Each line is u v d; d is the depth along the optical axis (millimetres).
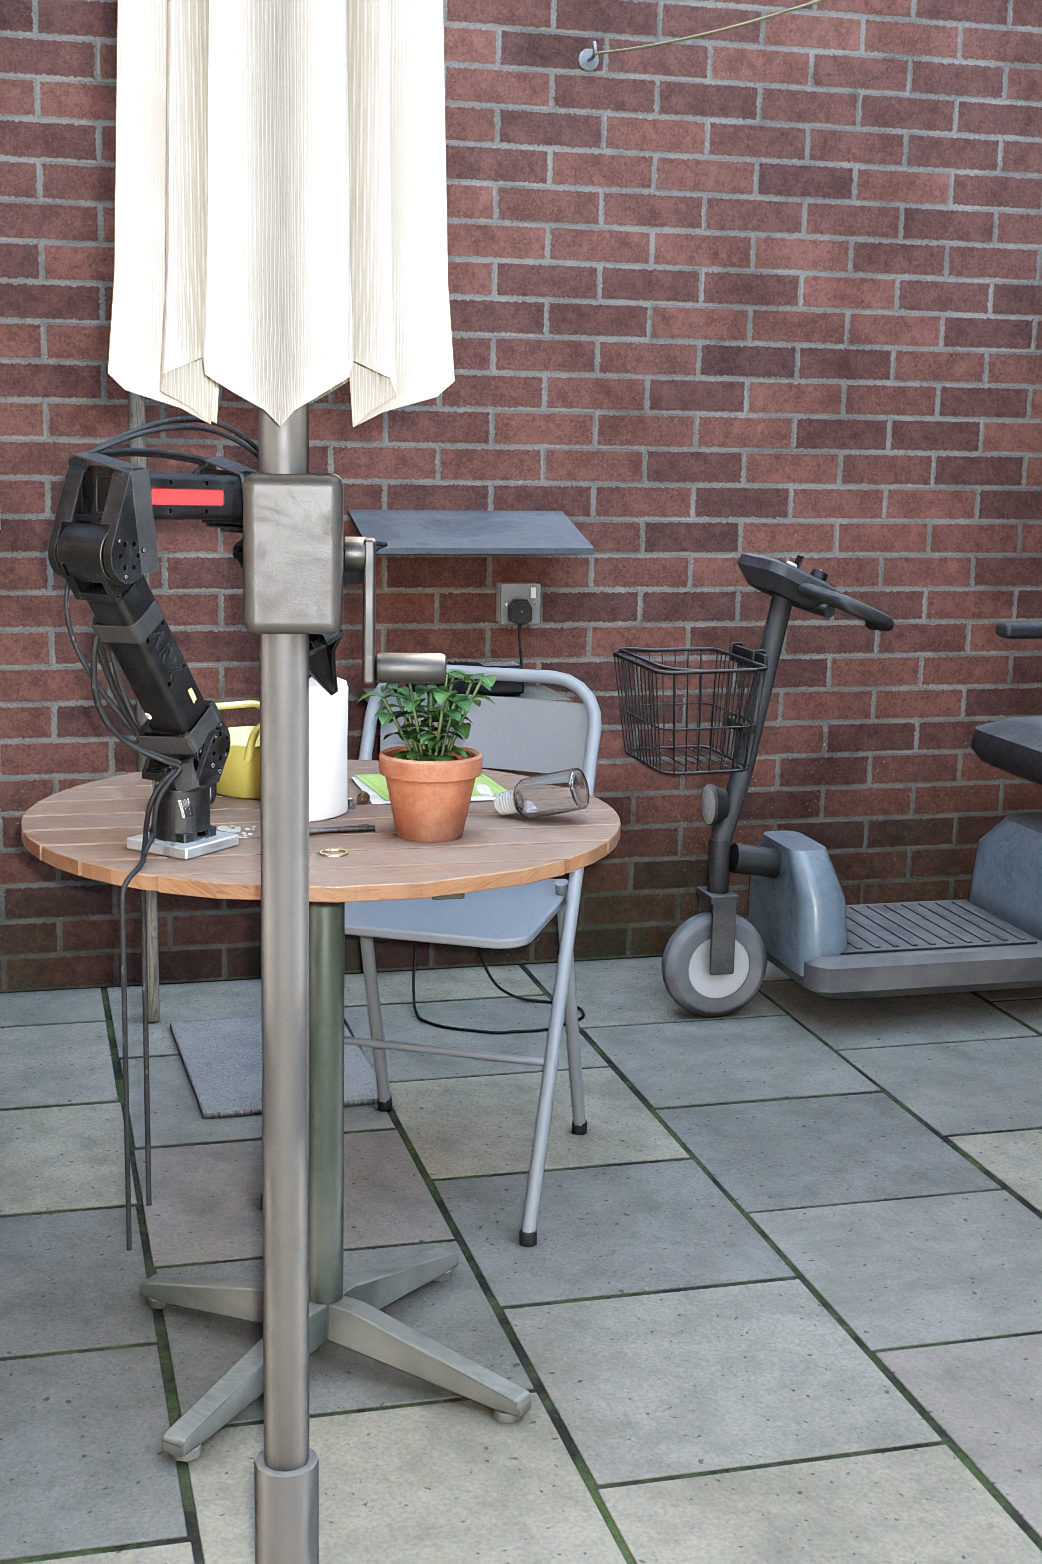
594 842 2207
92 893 3950
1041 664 4411
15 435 3737
